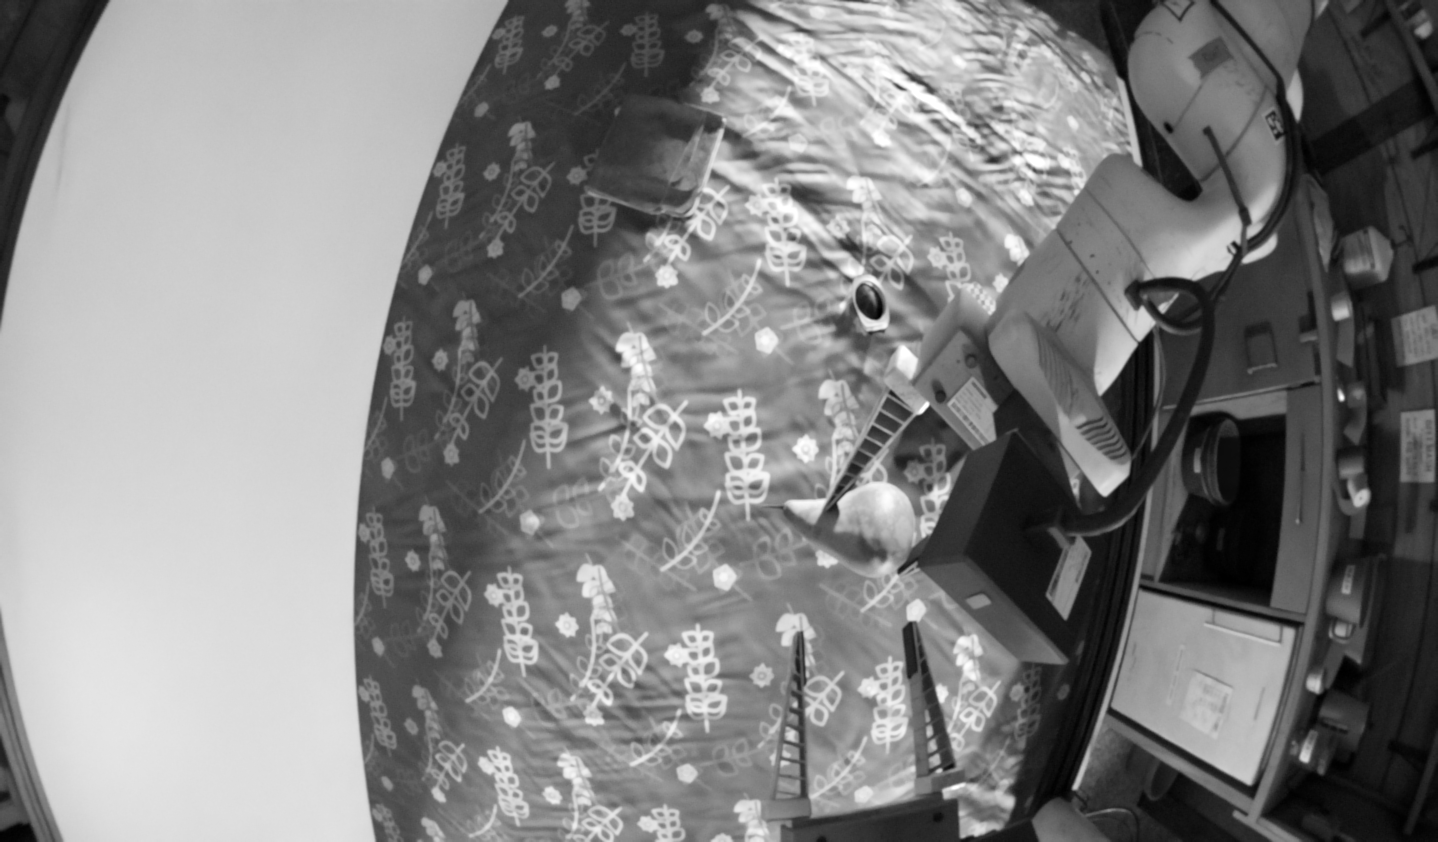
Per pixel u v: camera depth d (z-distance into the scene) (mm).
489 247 642
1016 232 649
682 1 677
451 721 591
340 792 492
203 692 247
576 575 611
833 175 651
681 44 669
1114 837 1227
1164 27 106
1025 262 213
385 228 579
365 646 596
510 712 595
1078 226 178
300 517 472
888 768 591
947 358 231
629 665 603
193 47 148
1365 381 439
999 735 593
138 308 173
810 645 606
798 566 614
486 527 614
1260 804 399
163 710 176
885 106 662
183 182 197
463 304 636
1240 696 638
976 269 644
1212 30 87
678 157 635
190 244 228
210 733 242
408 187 608
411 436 622
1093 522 109
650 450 623
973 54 676
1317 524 490
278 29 247
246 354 346
